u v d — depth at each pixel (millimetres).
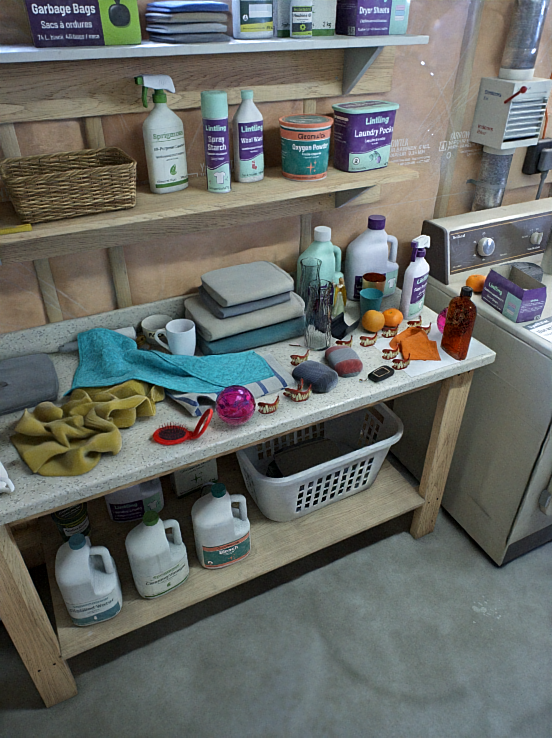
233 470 2083
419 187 1941
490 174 1936
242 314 1582
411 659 1722
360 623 1820
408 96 1750
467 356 1607
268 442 2212
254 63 1457
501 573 1976
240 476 2057
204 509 1621
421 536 2103
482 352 1625
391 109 1533
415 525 2067
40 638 1434
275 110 1569
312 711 1598
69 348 1589
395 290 1963
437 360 1588
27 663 1462
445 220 1871
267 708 1605
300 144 1459
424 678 1675
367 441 2217
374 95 1686
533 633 1792
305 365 1496
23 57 1073
